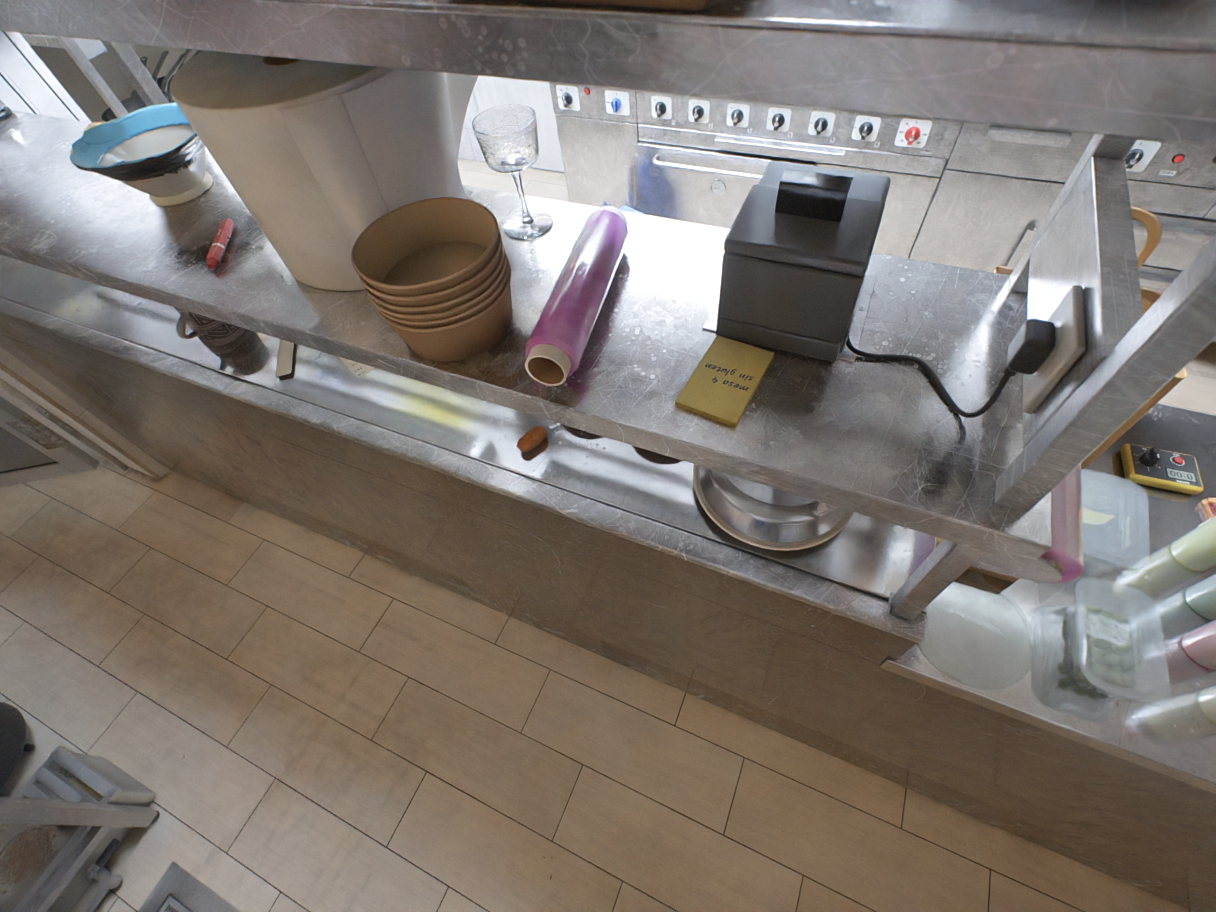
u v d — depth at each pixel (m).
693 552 0.873
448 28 0.358
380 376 1.169
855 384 0.636
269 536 2.155
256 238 0.931
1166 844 1.020
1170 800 0.864
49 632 2.005
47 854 1.483
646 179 2.480
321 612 1.954
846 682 1.039
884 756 1.326
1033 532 0.516
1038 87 0.264
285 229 0.748
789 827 1.481
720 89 0.321
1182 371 0.845
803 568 0.846
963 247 2.179
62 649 1.962
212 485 2.225
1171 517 0.968
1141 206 1.848
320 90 0.626
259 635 1.926
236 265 0.890
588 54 0.335
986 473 0.556
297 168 0.674
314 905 1.477
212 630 1.952
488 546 1.302
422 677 1.794
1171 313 0.346
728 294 0.638
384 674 1.810
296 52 0.420
